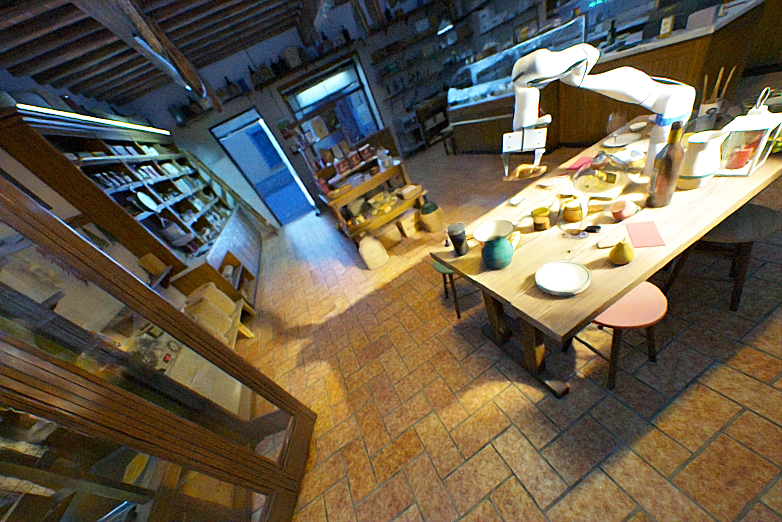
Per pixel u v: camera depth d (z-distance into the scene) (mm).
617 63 2460
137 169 3627
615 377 1201
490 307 1404
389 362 1899
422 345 1896
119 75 3454
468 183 3822
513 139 879
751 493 872
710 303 1353
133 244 2599
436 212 2933
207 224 4249
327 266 3591
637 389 1204
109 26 2099
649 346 1203
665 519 901
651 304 1023
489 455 1238
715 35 1944
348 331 2354
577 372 1358
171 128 4883
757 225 1095
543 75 805
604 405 1208
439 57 6254
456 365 1665
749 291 1324
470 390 1508
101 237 2393
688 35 1999
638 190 1106
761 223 1094
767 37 2666
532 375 1413
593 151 1516
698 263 1541
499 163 3929
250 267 4169
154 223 3273
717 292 1379
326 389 1945
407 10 5593
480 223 1412
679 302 1417
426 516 1161
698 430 1029
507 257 1033
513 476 1146
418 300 2291
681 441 1025
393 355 1933
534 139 858
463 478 1211
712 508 880
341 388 1894
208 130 5110
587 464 1082
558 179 1386
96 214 2393
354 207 4229
